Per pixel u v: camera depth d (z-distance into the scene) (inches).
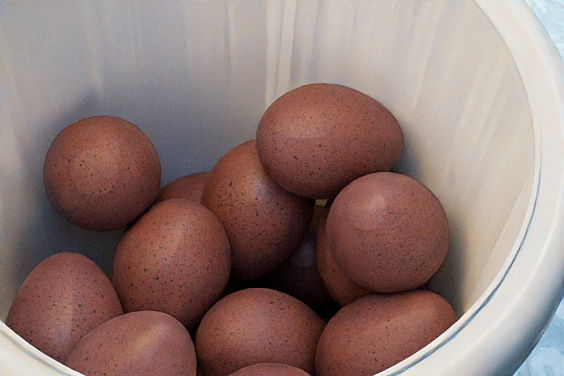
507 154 29.63
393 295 31.90
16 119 31.96
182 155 36.57
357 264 31.11
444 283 34.31
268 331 32.15
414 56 31.90
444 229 31.60
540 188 27.49
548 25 45.08
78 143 32.17
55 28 31.41
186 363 29.13
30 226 34.30
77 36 32.03
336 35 32.90
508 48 28.86
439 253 31.56
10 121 31.77
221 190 33.78
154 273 32.33
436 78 31.70
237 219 33.61
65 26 31.58
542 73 28.62
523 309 26.24
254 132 36.11
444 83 31.54
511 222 28.83
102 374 28.88
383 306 31.70
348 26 32.54
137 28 32.81
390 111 33.60
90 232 36.87
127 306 32.73
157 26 32.98
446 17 30.41
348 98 32.37
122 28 32.61
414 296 31.76
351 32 32.63
